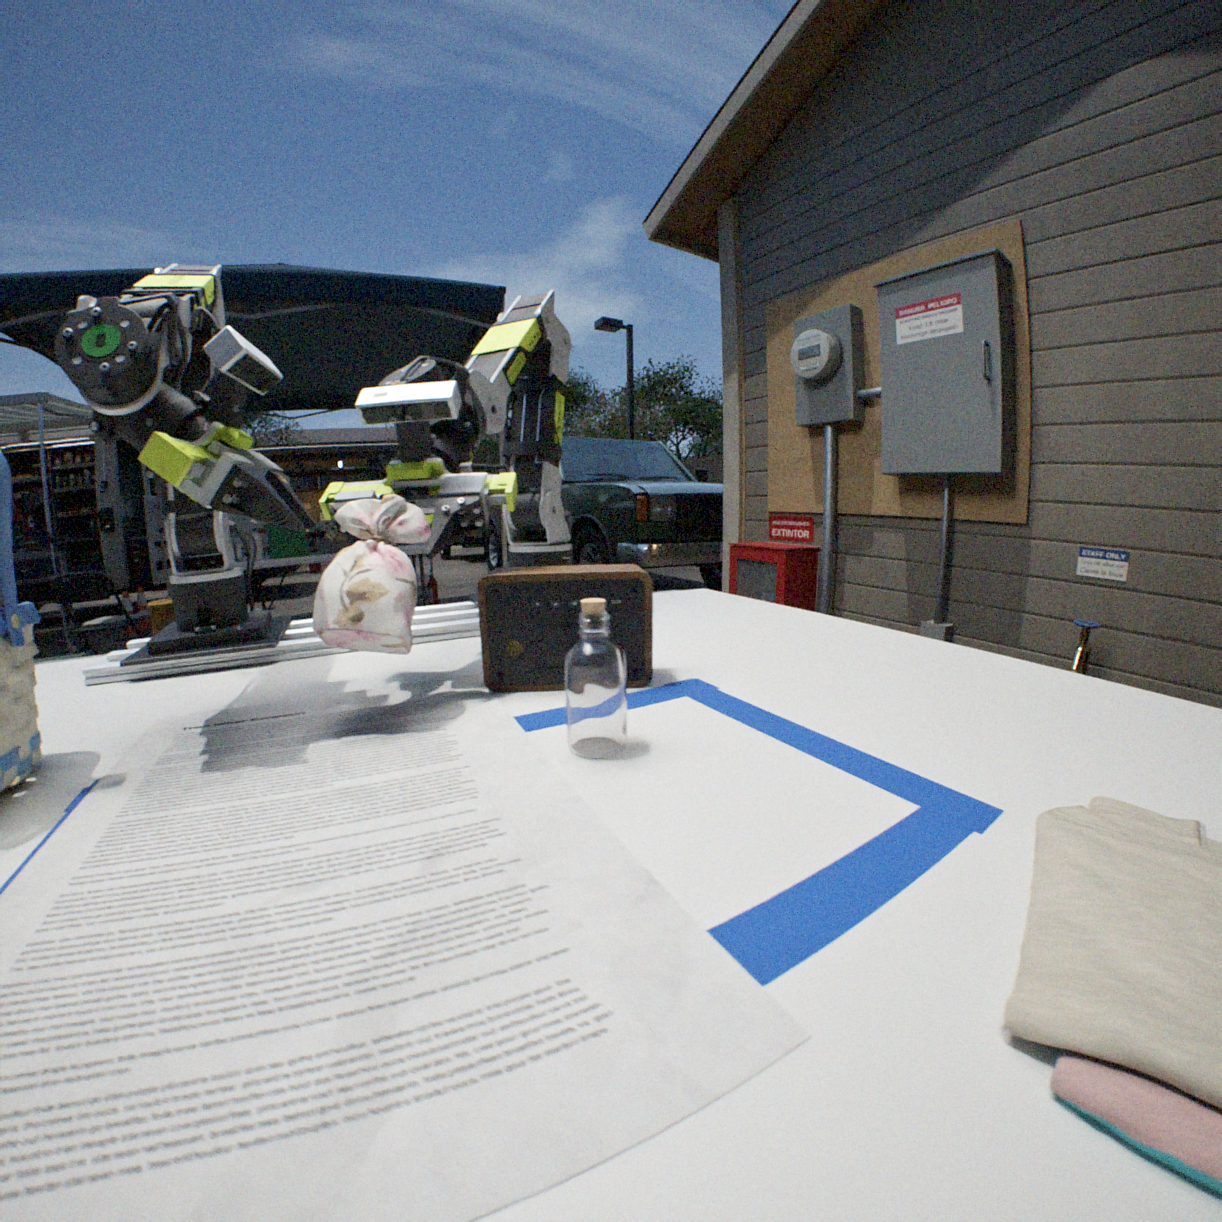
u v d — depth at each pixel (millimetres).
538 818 254
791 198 1509
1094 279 817
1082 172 758
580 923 181
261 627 525
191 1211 64
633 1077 117
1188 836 166
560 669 445
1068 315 892
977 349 1025
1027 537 1096
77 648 2110
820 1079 111
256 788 262
